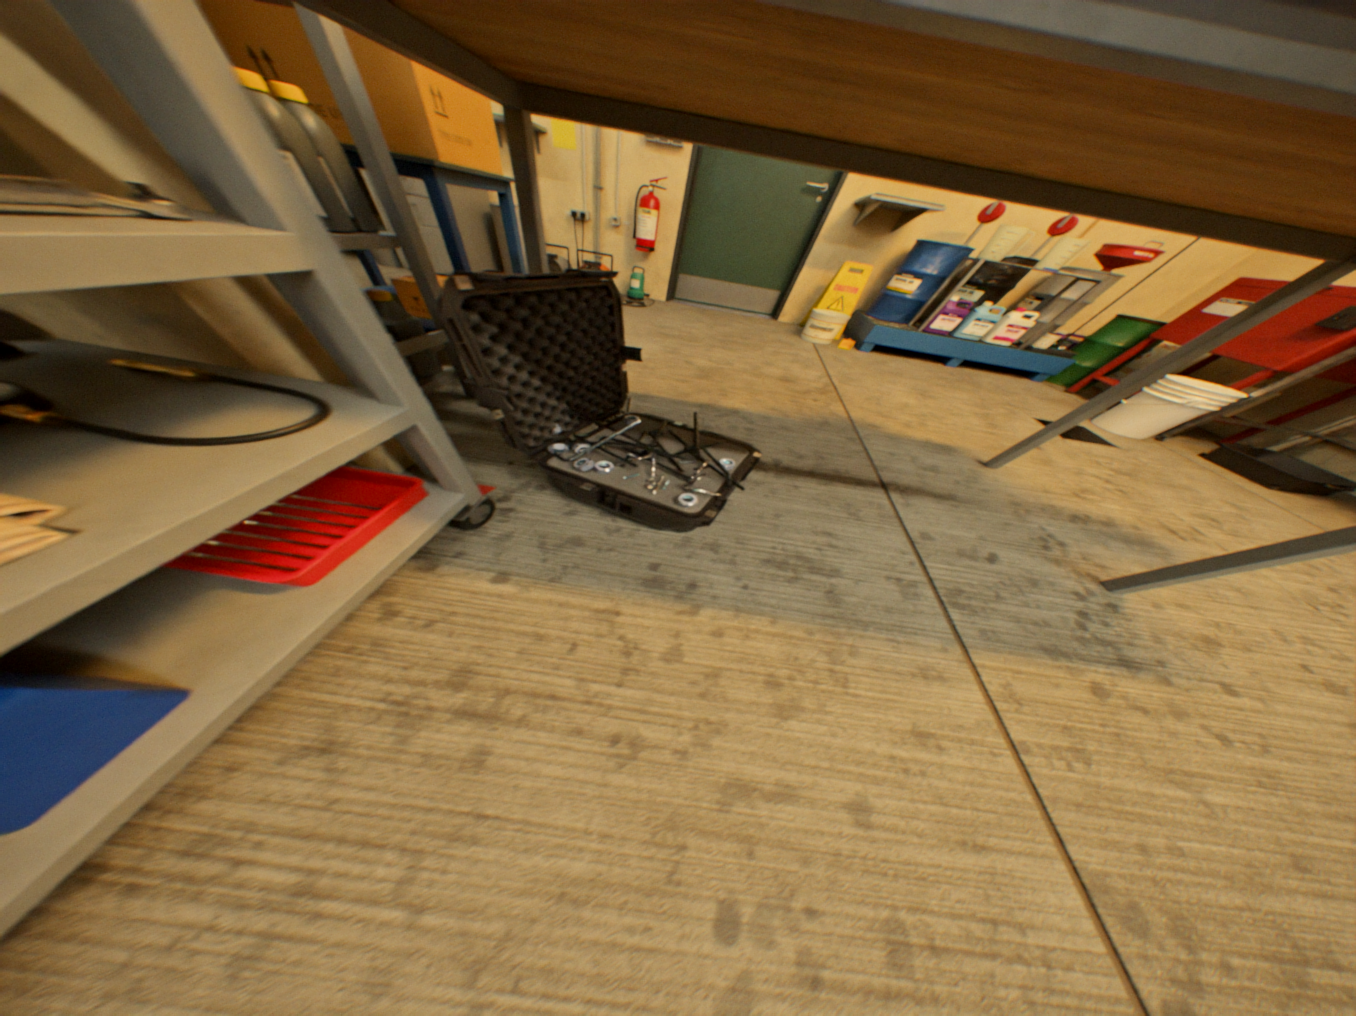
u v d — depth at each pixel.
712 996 0.325
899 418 1.572
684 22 0.336
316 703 0.457
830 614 0.682
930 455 1.314
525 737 0.460
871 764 0.491
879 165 0.645
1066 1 0.197
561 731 0.471
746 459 0.912
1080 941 0.386
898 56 0.328
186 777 0.388
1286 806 0.525
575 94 0.617
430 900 0.346
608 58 0.448
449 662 0.518
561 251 2.732
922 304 2.448
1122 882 0.430
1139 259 2.005
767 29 0.323
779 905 0.376
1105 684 0.646
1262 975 0.385
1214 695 0.660
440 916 0.339
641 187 2.261
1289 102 0.229
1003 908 0.398
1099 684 0.644
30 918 0.308
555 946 0.335
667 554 0.744
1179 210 0.646
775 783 0.459
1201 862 0.457
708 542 0.789
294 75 0.712
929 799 0.469
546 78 0.567
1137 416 1.753
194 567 0.388
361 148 0.631
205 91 0.197
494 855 0.375
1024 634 0.711
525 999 0.311
